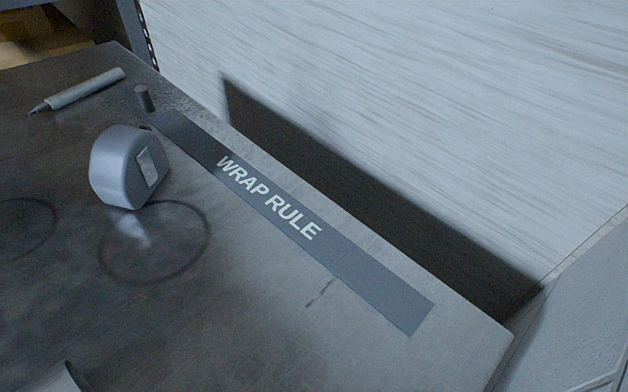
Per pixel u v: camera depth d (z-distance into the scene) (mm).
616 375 185
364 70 521
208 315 309
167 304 314
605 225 400
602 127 362
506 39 378
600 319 249
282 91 681
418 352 297
